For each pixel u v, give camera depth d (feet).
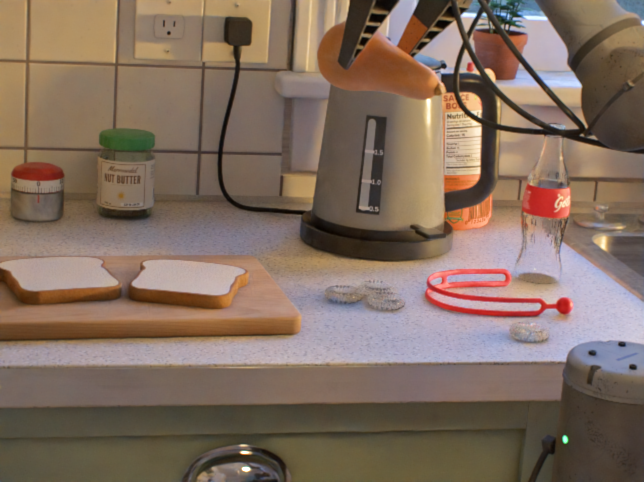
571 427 3.721
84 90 6.226
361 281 5.439
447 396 4.688
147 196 6.051
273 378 4.552
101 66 6.214
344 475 4.829
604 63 3.667
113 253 5.571
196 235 5.893
